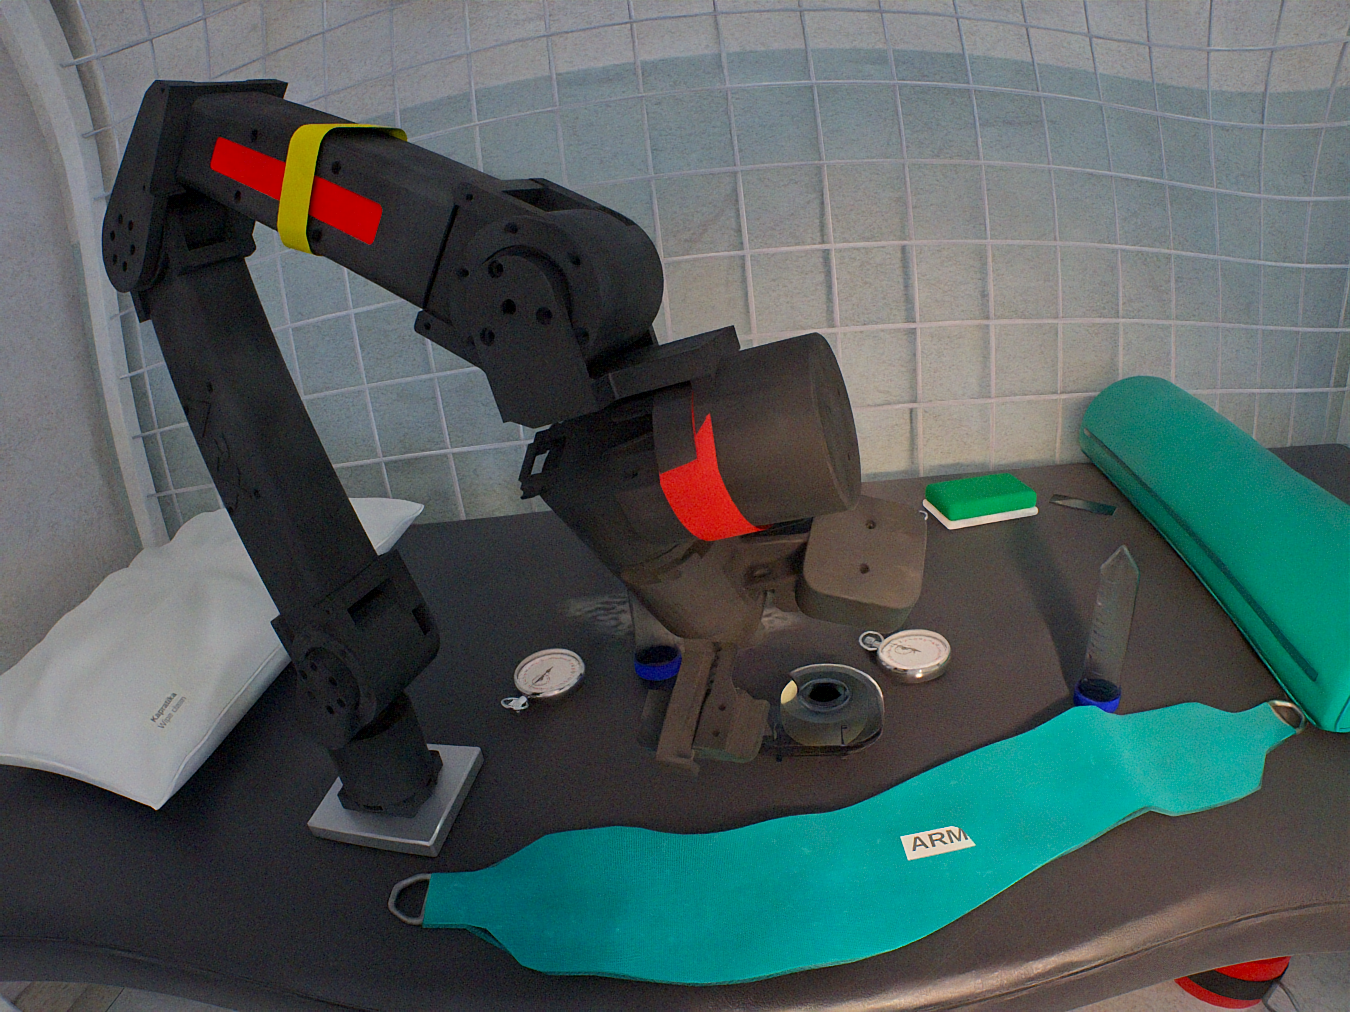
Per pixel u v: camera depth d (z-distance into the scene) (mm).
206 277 319
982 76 803
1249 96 757
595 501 263
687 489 250
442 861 392
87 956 322
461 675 578
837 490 241
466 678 574
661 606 319
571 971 311
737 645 334
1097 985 281
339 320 961
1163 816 334
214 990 318
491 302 243
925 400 979
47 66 723
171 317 316
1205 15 722
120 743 387
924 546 292
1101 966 270
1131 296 902
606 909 345
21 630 789
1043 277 904
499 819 425
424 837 394
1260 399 939
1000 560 649
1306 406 934
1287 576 408
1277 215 820
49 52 719
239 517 350
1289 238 831
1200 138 791
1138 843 323
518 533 833
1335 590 358
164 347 326
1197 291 886
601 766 464
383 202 254
